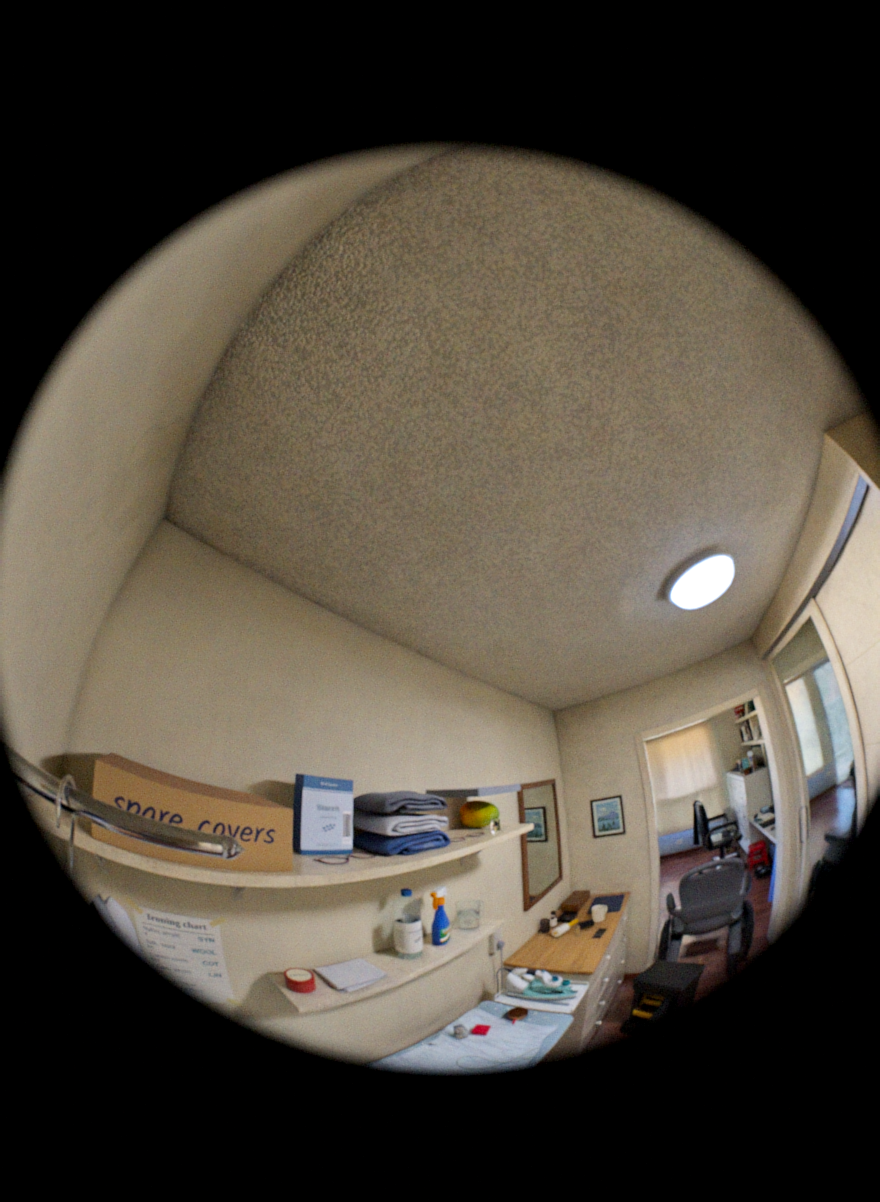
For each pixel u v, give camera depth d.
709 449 0.435
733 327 0.188
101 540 0.240
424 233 0.174
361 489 0.564
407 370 0.371
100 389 0.081
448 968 0.531
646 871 1.151
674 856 2.611
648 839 1.280
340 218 0.130
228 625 0.629
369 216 0.137
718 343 0.233
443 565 0.771
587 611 0.983
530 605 0.939
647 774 1.519
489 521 0.651
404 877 0.681
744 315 0.152
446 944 0.517
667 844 2.816
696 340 0.249
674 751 3.524
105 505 0.212
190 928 0.180
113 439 0.155
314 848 0.456
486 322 0.304
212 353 0.242
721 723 3.178
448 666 1.330
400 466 0.526
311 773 0.653
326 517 0.616
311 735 0.706
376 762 0.832
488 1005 0.376
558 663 1.368
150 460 0.289
